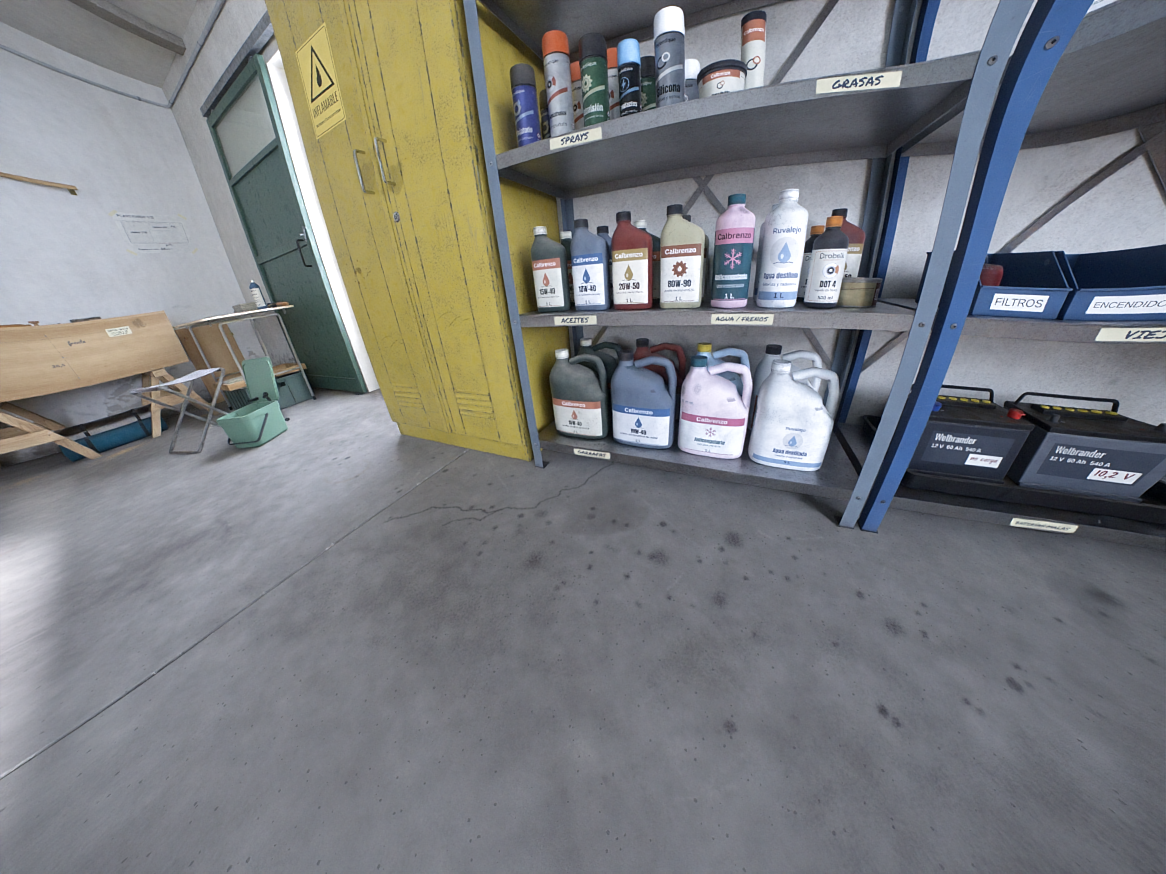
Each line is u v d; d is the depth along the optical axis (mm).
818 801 330
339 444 1453
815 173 786
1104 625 439
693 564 708
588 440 1057
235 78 1453
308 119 896
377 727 447
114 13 1352
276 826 330
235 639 576
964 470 681
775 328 1008
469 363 1065
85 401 1771
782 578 648
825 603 582
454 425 1253
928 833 286
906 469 685
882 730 383
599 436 1052
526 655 552
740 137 684
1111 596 478
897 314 535
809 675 471
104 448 1611
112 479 1272
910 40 580
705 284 856
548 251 834
